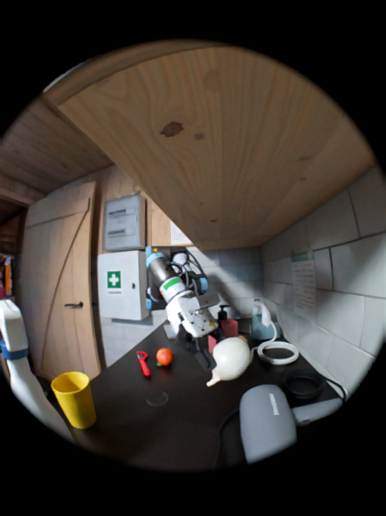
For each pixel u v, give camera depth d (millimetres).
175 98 92
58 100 68
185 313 320
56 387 189
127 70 62
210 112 107
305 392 209
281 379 302
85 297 1027
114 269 981
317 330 325
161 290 388
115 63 54
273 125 113
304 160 156
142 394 304
